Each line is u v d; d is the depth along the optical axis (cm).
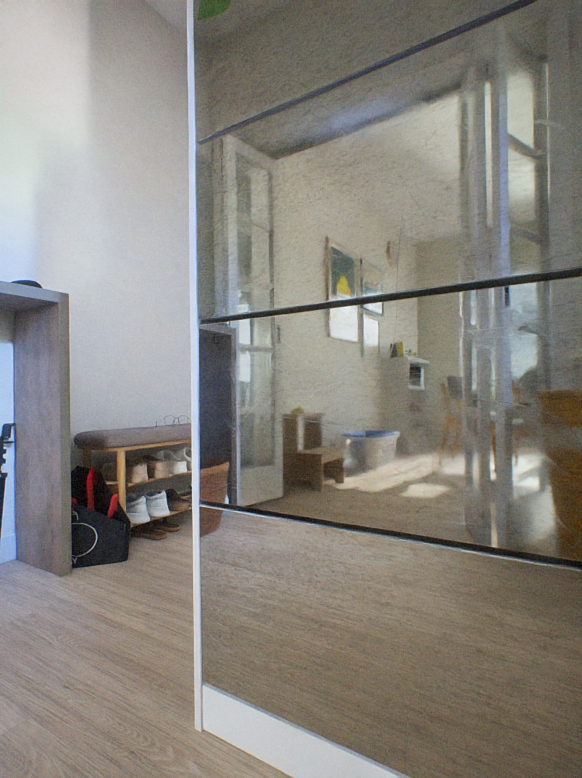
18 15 174.1
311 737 69.1
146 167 225.5
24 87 175.6
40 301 150.3
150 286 226.6
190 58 82.4
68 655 105.8
